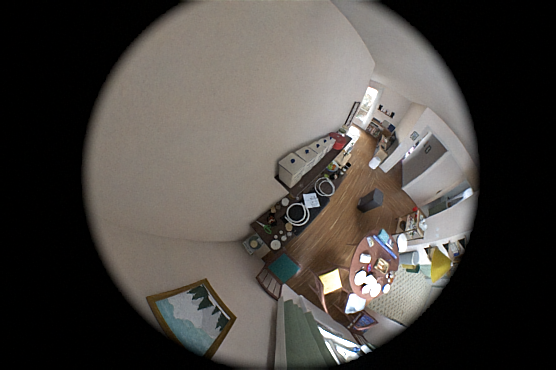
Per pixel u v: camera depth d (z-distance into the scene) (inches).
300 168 23.14
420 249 26.44
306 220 43.80
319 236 67.50
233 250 37.86
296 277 50.78
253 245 49.70
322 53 10.55
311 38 7.47
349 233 66.53
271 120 15.97
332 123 35.06
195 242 20.54
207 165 12.91
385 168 99.92
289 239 39.96
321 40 8.18
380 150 97.19
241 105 10.88
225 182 17.79
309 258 58.54
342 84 21.22
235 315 9.07
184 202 12.88
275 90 12.26
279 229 42.52
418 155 73.10
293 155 25.41
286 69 10.46
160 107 4.58
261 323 10.08
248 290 21.07
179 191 11.24
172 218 12.08
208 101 7.88
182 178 10.74
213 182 15.62
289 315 13.41
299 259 58.50
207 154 11.92
